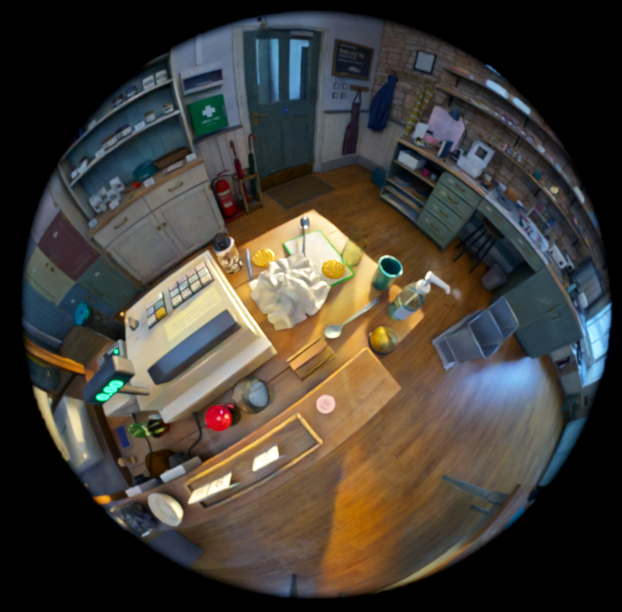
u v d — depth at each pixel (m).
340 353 0.525
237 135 1.389
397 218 2.138
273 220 1.987
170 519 0.166
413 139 1.496
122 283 1.254
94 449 0.234
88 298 0.987
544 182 0.793
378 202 2.248
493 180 1.298
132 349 0.331
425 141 1.392
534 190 0.963
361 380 0.362
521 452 0.963
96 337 1.283
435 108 1.189
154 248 1.329
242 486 0.251
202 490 0.220
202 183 1.225
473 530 0.321
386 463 1.088
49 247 0.449
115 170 0.806
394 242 1.952
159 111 0.704
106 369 0.168
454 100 1.010
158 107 0.667
